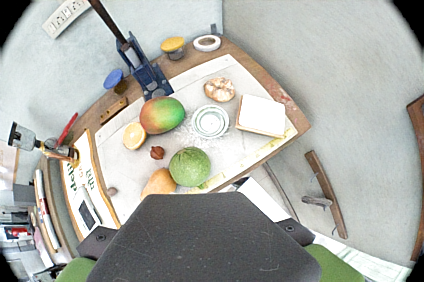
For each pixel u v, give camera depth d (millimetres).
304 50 256
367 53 93
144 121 293
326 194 446
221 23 471
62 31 113
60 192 374
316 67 258
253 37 395
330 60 202
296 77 354
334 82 231
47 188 307
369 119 171
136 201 324
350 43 118
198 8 352
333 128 314
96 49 283
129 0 193
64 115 382
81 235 328
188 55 476
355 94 185
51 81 215
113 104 426
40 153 356
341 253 752
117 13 214
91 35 220
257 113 334
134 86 459
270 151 333
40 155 362
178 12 338
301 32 219
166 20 351
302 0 133
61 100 317
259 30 343
